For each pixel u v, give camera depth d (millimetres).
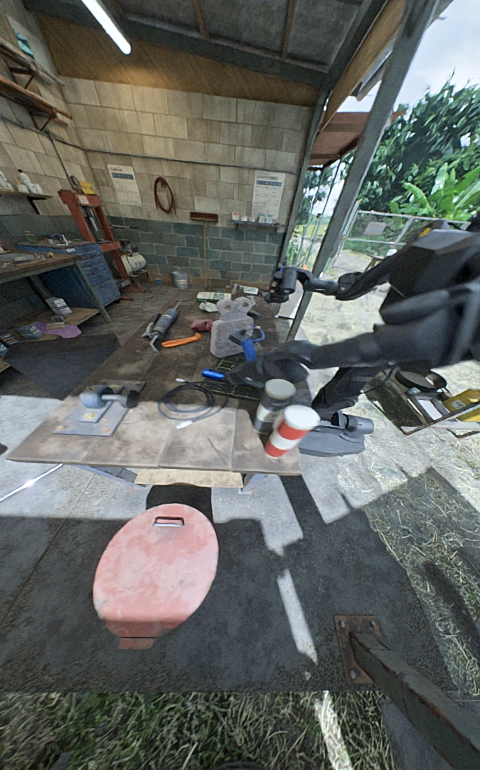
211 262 3771
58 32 2023
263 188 2899
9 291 2000
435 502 1160
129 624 504
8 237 1945
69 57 2133
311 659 708
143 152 2646
